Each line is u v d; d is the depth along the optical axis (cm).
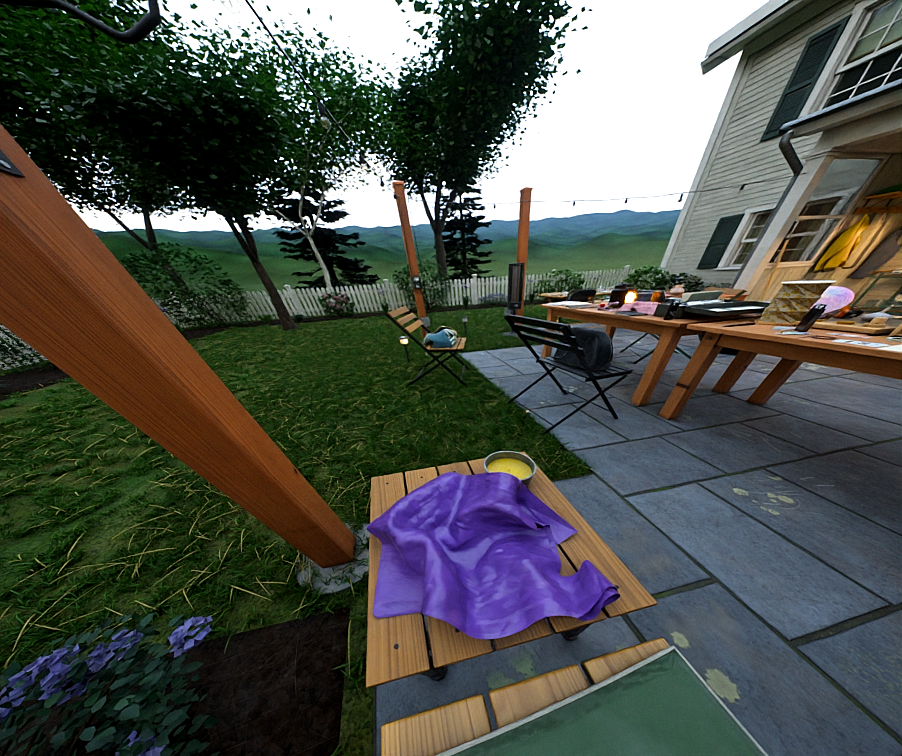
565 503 49.7
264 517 57.0
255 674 55.7
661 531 84.3
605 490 100.8
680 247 558.9
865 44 322.8
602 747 25.4
